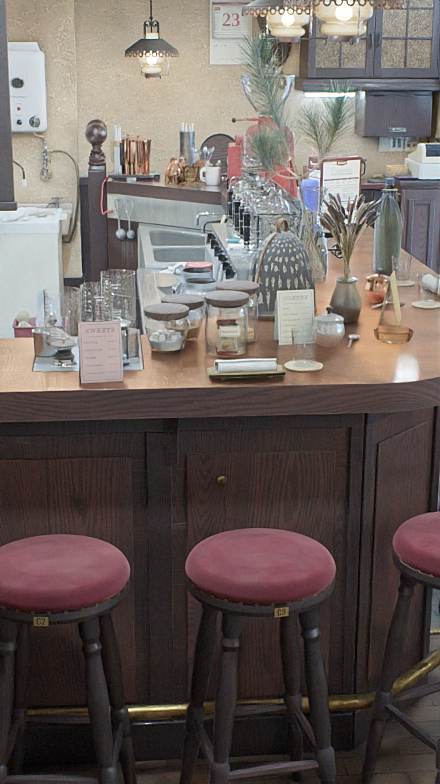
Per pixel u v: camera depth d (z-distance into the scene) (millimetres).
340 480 2886
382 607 3080
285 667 2818
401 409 2705
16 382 2673
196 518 2873
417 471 3090
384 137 7788
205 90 7615
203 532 2885
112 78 7543
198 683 2768
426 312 3376
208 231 6187
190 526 2877
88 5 7406
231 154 6169
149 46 6927
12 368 2787
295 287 3290
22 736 2834
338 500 2900
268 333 3128
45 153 6592
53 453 2801
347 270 3226
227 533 2708
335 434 2851
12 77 6389
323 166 4801
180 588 2929
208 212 6179
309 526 2905
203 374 2742
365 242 4551
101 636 2707
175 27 7489
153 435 2799
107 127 7625
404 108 7459
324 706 2607
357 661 3024
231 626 2520
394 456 2982
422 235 6621
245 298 2855
